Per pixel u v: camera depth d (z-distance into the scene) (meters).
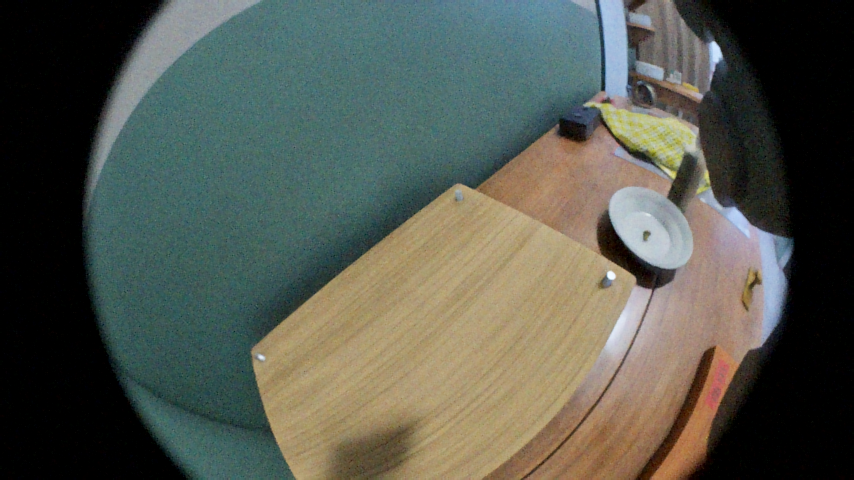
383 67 0.143
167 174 0.064
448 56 0.171
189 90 0.054
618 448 0.052
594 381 0.097
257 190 0.124
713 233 0.110
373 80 0.144
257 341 0.165
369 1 0.101
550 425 0.088
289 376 0.114
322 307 0.153
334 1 0.087
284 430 0.081
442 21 0.145
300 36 0.091
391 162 0.192
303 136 0.132
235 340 0.144
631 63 0.873
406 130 0.186
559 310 0.110
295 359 0.124
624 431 0.060
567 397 0.075
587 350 0.088
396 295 0.147
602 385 0.092
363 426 0.086
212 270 0.114
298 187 0.147
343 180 0.170
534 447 0.080
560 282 0.121
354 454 0.072
